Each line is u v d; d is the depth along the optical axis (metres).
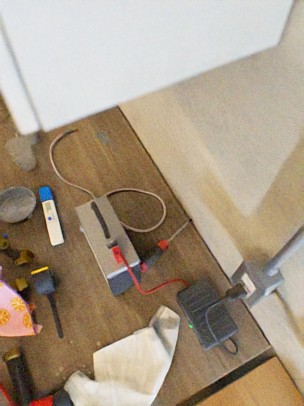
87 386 0.739
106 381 0.754
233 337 0.822
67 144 1.082
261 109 0.492
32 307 0.847
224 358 0.800
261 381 0.779
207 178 0.754
